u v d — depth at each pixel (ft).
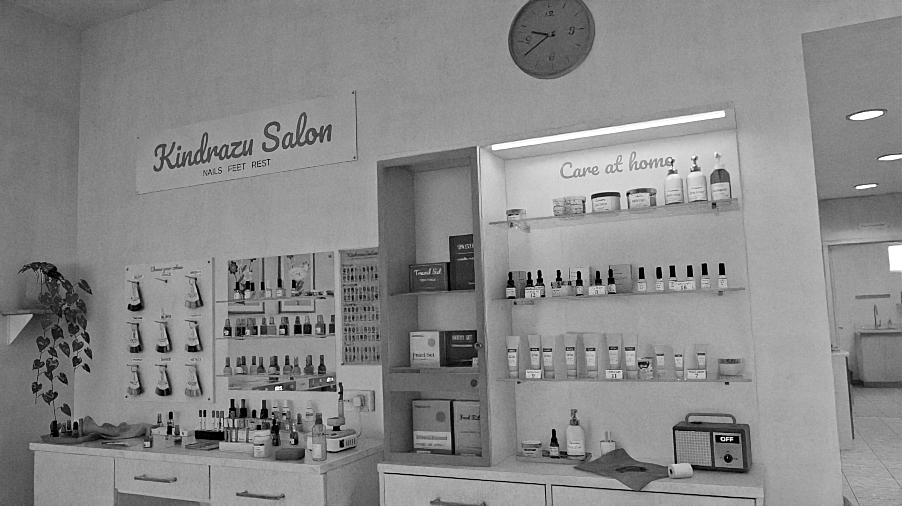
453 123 8.512
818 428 6.556
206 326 9.933
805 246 6.725
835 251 36.595
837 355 20.231
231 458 7.657
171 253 10.433
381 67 9.035
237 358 9.455
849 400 20.020
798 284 6.727
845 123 15.249
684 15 7.396
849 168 20.380
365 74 9.137
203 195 10.236
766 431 6.750
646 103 7.504
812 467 6.553
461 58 8.532
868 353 33.920
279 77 9.774
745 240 6.967
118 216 11.009
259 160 9.782
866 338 34.006
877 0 6.606
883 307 35.441
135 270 10.657
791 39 6.917
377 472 8.168
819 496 6.508
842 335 36.157
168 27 10.842
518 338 7.384
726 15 7.208
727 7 7.209
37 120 10.915
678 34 7.409
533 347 7.466
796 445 6.627
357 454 7.792
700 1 7.334
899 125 15.569
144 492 8.360
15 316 10.205
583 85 7.828
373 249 8.861
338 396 8.778
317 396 9.081
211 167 10.174
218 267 10.000
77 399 11.113
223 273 9.950
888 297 35.327
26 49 10.823
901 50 10.894
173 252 10.416
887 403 28.566
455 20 8.609
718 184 6.689
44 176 10.959
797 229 6.767
